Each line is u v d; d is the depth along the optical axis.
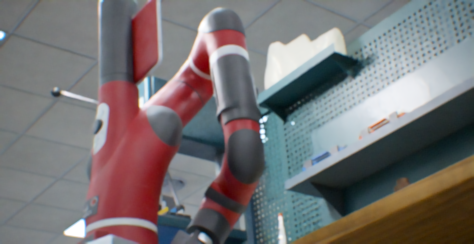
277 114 2.735
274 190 2.749
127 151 1.495
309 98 2.674
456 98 1.915
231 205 1.701
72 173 6.704
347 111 2.426
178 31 4.981
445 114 1.986
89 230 1.439
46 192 7.008
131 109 1.567
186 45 5.128
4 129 5.933
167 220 2.343
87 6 4.677
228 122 1.705
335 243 1.528
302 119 2.679
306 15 4.940
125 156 1.489
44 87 5.444
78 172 6.697
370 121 2.336
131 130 1.532
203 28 1.905
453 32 2.234
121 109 1.555
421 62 2.305
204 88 1.980
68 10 4.696
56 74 5.309
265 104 2.718
